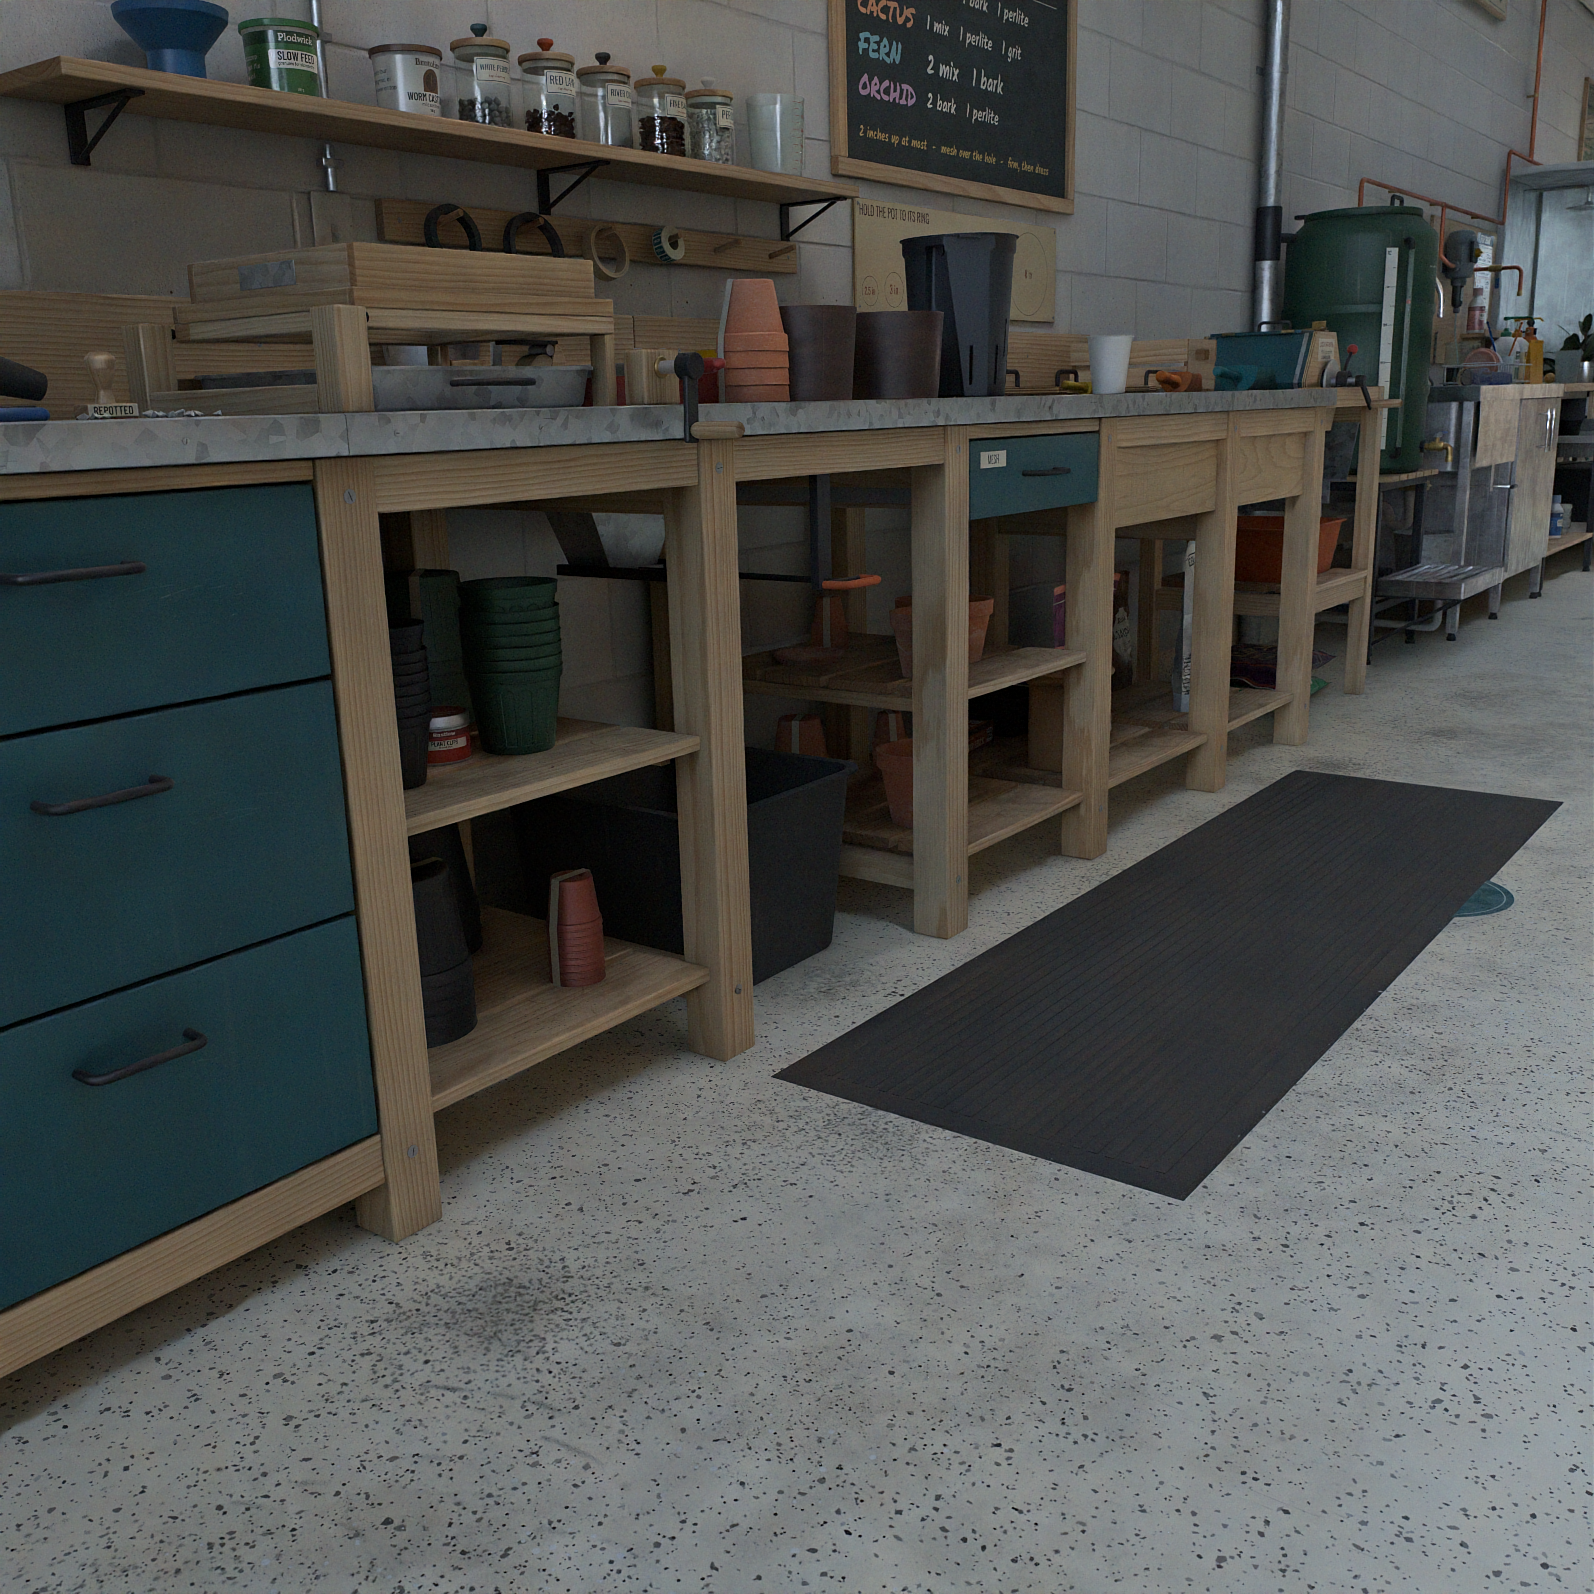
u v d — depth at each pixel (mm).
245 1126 1519
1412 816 3260
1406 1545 1213
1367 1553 1206
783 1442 1355
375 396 1594
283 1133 1557
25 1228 1348
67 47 1902
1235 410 3329
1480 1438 1334
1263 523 4620
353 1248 1690
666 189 2789
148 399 1715
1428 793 3441
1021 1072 2075
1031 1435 1355
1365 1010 2263
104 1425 1401
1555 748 3856
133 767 1374
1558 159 8299
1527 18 7419
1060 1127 1915
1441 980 2369
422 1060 1692
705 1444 1355
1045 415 2602
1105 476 2859
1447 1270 1591
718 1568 1210
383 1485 1314
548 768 1874
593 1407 1410
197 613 1405
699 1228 1713
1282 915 2667
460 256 1652
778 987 2415
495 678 1907
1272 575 4222
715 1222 1724
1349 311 4914
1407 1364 1439
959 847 2596
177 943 1432
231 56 2078
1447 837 3102
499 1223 1734
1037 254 3877
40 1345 1376
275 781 1496
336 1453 1356
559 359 1969
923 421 2301
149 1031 1421
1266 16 4875
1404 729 4116
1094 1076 2056
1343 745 3950
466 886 2188
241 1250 1538
